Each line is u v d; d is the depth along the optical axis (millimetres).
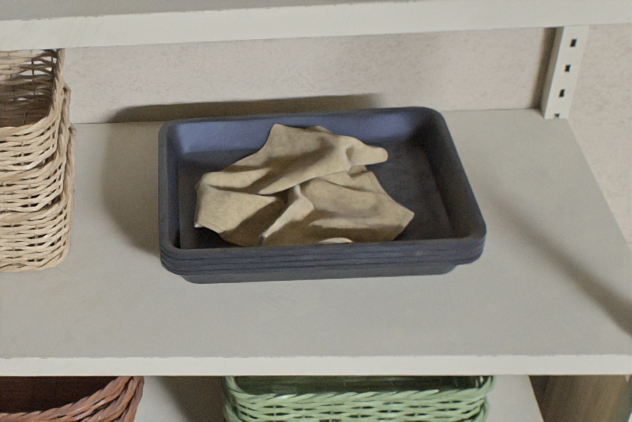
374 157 1281
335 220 1197
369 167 1295
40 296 1216
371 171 1289
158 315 1172
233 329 1143
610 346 1071
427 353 1089
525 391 1559
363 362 1099
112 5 873
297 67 1402
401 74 1396
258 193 1254
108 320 1174
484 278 1166
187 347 1129
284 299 1172
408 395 1272
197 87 1436
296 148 1302
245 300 1177
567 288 1141
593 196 1255
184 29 862
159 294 1198
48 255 1239
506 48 1357
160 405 1608
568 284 1146
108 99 1462
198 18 854
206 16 852
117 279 1225
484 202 1267
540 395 1776
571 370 1081
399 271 1165
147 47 1402
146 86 1443
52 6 882
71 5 880
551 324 1103
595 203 1245
